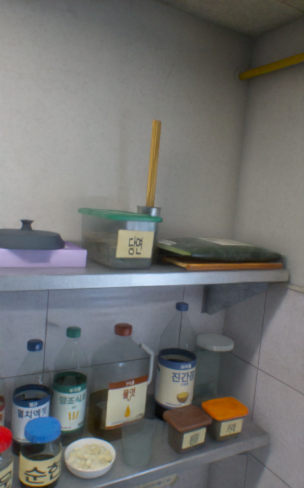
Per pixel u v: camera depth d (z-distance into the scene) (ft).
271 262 3.474
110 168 3.334
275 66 3.469
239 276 3.092
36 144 3.015
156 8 3.368
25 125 2.959
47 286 2.348
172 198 3.671
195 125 3.701
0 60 2.824
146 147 3.477
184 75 3.580
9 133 2.911
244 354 3.890
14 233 2.487
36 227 3.088
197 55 3.622
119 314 3.541
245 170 3.962
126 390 3.166
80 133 3.172
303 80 3.387
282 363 3.482
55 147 3.088
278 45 3.642
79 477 2.748
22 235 2.448
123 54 3.272
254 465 3.728
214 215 3.937
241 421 3.354
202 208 3.854
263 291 3.702
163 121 3.530
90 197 3.277
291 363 3.399
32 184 3.035
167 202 3.650
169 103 3.538
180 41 3.519
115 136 3.322
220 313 4.128
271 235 3.640
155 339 3.764
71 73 3.081
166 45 3.456
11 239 2.425
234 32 3.795
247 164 3.940
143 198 3.522
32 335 3.174
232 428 3.323
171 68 3.506
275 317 3.568
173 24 3.465
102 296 3.437
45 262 2.537
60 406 3.018
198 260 3.201
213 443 3.276
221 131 3.857
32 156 3.010
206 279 2.934
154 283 2.714
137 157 3.445
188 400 3.520
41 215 3.096
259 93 3.830
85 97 3.158
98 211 2.770
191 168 3.736
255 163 3.846
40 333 3.204
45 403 2.920
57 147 3.095
